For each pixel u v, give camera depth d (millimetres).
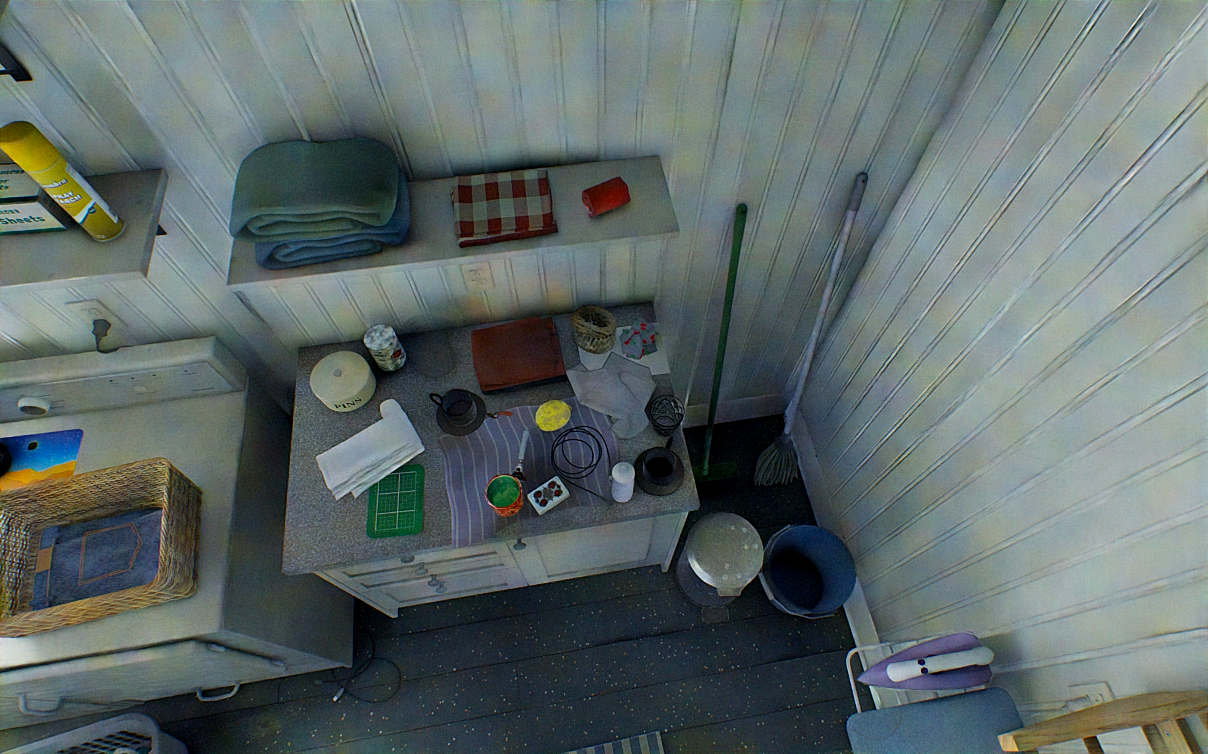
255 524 1694
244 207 1144
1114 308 1097
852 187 1625
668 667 2273
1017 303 1321
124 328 1628
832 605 2174
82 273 1123
